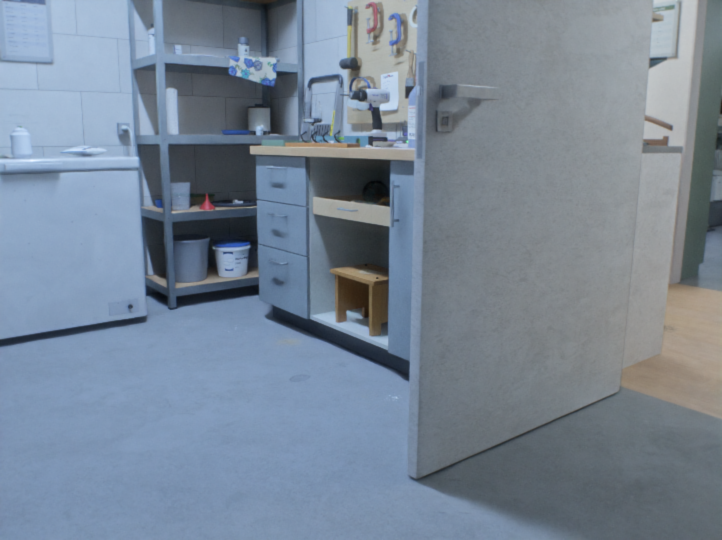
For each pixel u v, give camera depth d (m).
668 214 2.648
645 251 2.577
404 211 2.337
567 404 2.152
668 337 3.044
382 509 1.613
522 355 1.946
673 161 2.603
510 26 1.677
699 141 4.193
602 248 2.127
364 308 2.929
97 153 3.231
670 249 2.709
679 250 4.186
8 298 2.831
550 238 1.936
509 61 1.696
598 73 1.954
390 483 1.738
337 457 1.882
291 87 3.934
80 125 3.480
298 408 2.227
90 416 2.144
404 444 1.964
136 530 1.513
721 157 8.336
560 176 1.917
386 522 1.557
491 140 1.702
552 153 1.875
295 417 2.154
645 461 1.852
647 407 2.234
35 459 1.845
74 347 2.862
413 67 2.996
